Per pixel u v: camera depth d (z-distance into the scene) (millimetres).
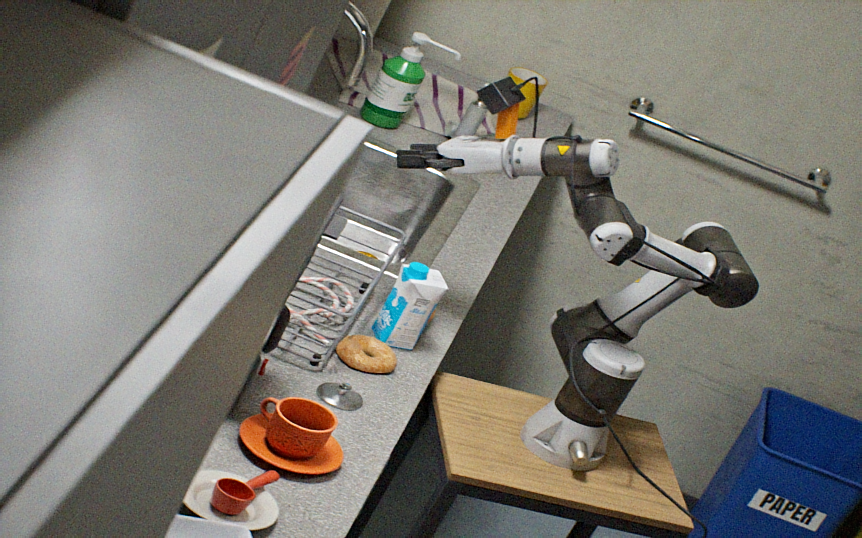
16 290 977
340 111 1309
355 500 2770
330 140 1268
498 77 4397
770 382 4594
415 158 3130
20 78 1188
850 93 4258
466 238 3635
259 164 1197
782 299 4498
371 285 3078
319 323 3125
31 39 1242
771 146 4345
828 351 4532
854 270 4434
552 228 4531
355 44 4206
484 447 3135
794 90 4279
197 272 1055
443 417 3173
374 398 3029
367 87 4104
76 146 1135
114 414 916
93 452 884
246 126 1238
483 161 3072
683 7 4247
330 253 3398
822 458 4603
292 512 2693
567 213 4507
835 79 4251
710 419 4666
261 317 1275
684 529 3140
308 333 3133
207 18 1583
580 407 3129
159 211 1100
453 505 4507
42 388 910
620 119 4385
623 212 3029
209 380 1171
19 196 1061
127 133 1172
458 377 3302
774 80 4278
